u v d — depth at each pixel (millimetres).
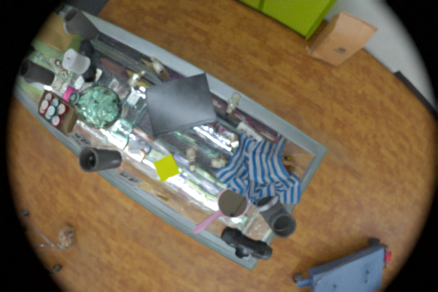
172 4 1639
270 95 1604
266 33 1627
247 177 609
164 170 624
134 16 1635
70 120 605
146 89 616
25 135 1590
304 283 1423
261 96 1604
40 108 615
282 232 509
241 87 1606
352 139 1591
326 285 1364
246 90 1605
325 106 1602
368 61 1621
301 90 1606
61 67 619
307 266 1546
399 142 1591
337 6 1392
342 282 1364
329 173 1579
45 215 1558
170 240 1556
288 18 1450
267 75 1611
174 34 1626
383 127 1596
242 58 1616
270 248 581
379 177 1578
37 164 1578
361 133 1593
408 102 1607
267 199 586
